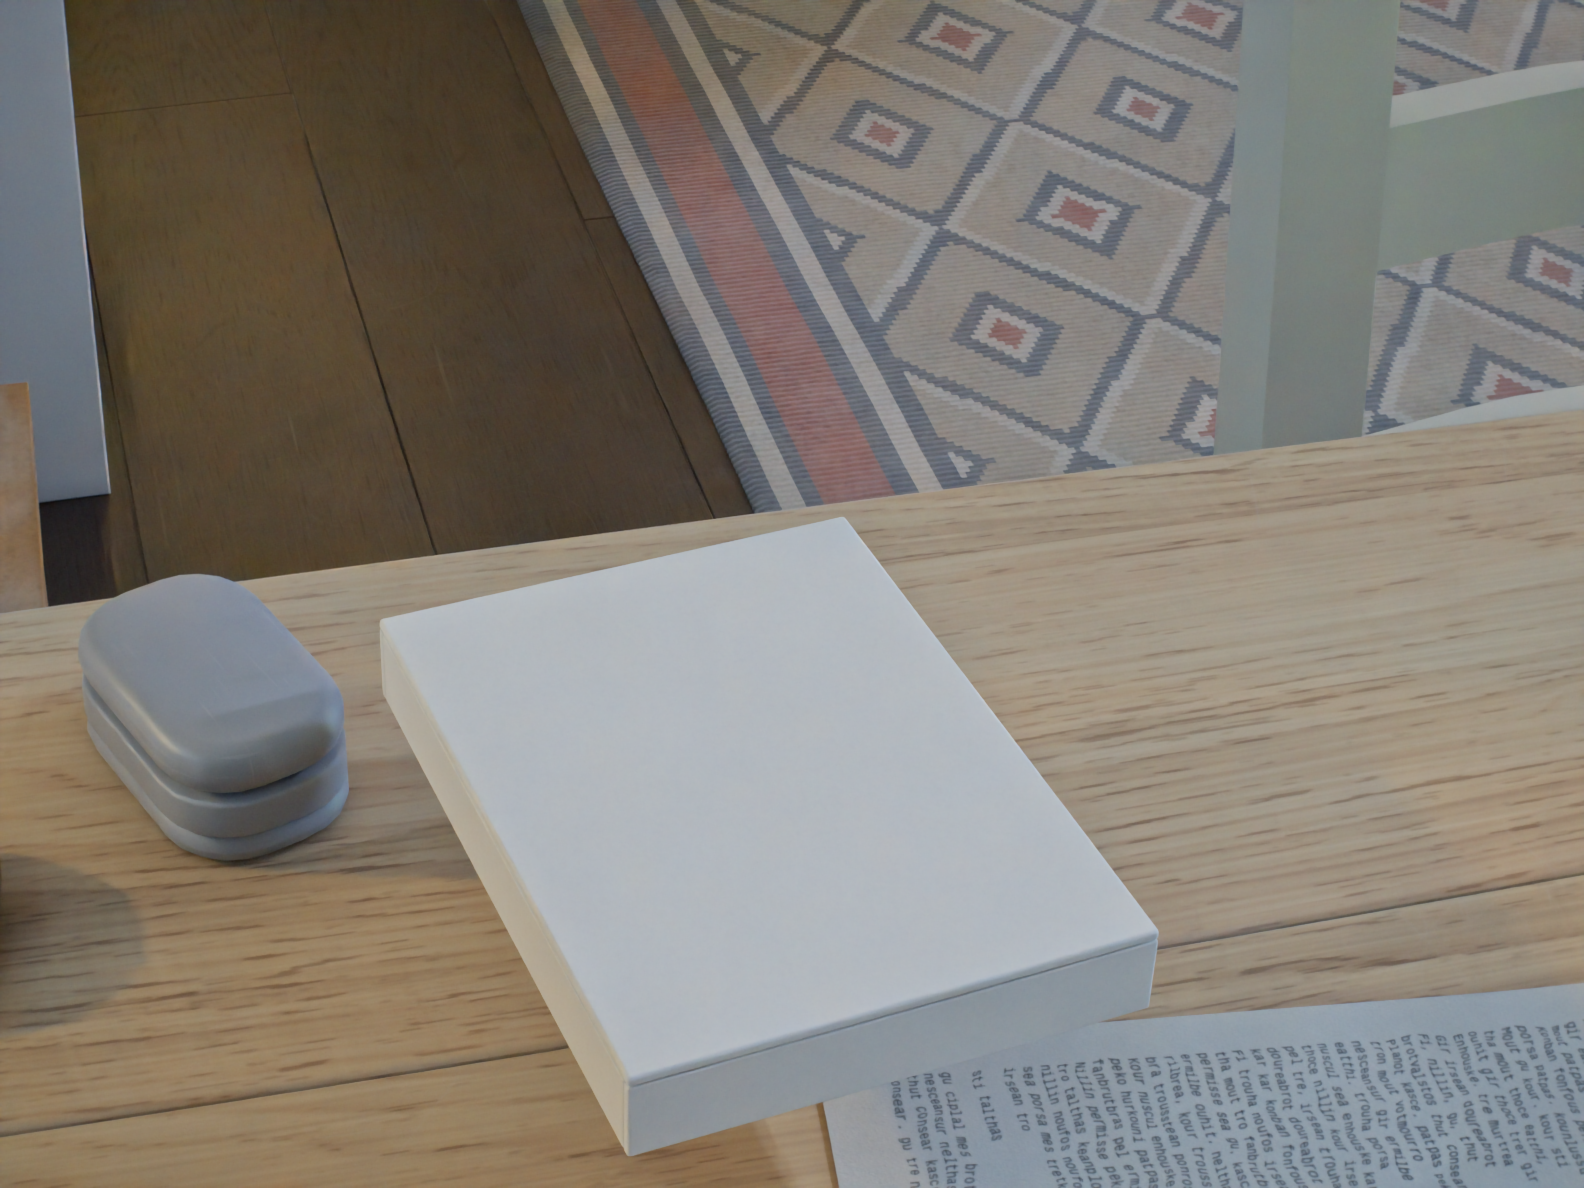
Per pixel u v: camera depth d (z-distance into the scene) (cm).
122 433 210.9
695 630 61.6
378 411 213.9
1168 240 234.7
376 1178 56.3
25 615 69.2
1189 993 60.8
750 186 239.1
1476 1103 58.5
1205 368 220.6
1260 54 90.1
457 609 61.9
